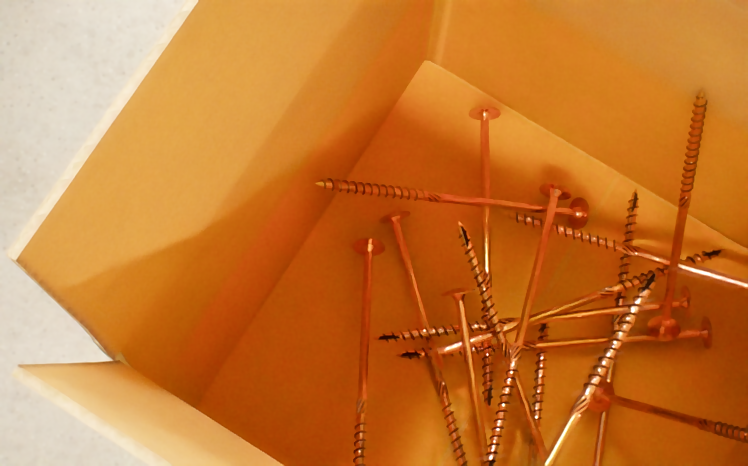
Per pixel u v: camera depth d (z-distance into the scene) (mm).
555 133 1064
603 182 1053
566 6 880
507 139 1059
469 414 1015
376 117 1022
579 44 915
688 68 861
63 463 1013
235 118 700
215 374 1012
